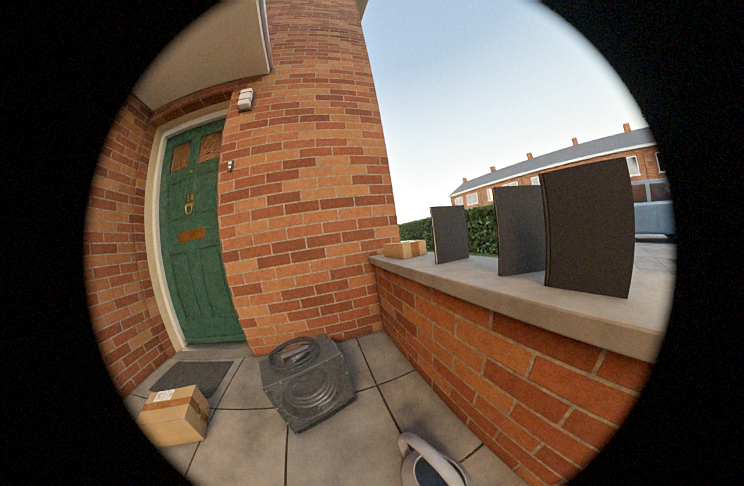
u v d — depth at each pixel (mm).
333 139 930
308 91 821
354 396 530
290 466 215
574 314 115
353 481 197
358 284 1048
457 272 406
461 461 218
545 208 187
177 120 501
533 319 175
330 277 983
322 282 967
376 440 346
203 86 457
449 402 430
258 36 338
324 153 919
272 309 860
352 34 844
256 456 212
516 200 272
